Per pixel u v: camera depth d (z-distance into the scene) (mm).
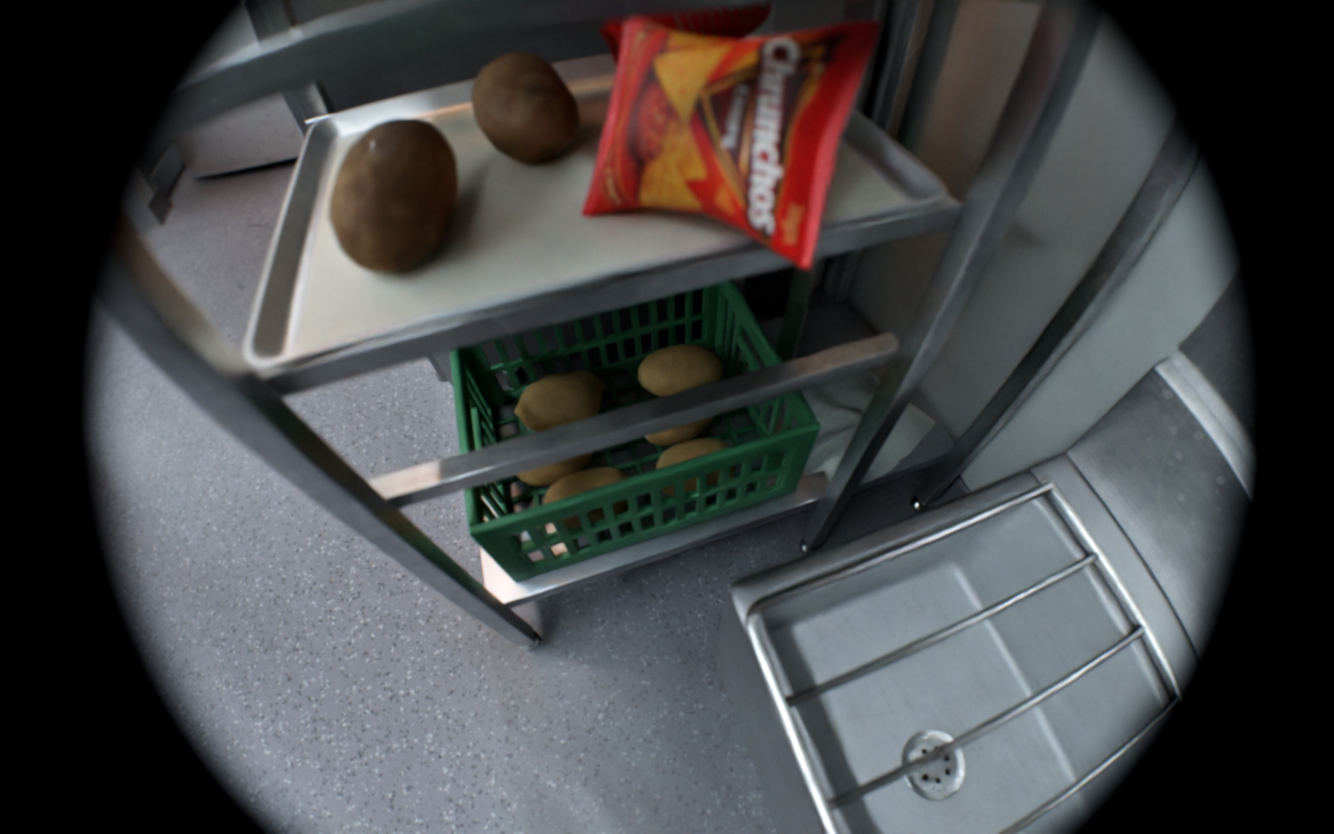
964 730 562
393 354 277
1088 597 471
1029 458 641
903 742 560
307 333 297
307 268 335
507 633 654
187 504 897
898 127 670
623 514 607
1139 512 468
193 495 909
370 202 285
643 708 705
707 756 667
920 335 411
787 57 253
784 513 704
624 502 653
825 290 1040
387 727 688
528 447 424
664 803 635
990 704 576
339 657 744
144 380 1092
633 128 299
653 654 747
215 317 1207
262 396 250
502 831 614
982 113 558
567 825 620
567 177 383
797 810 441
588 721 696
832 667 613
